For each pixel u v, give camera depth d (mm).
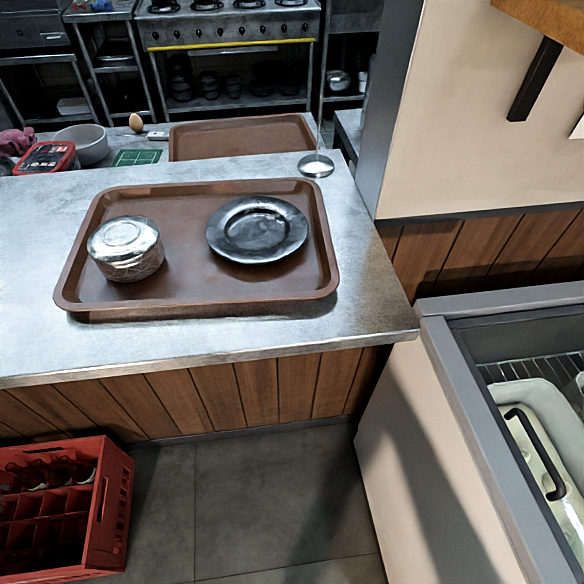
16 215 664
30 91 2911
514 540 479
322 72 2655
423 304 702
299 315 515
